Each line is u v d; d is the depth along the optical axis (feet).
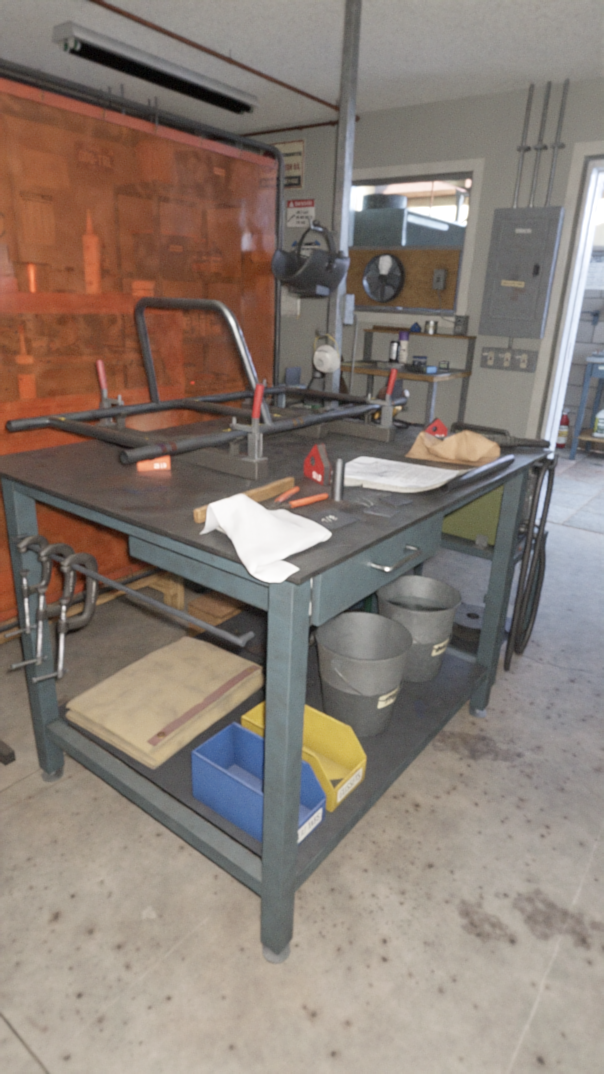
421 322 13.283
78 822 5.305
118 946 4.319
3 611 6.252
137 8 8.617
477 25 8.651
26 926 4.425
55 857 4.970
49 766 5.648
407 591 6.731
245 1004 4.002
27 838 5.129
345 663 5.171
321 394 6.716
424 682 6.346
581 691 7.443
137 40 9.710
